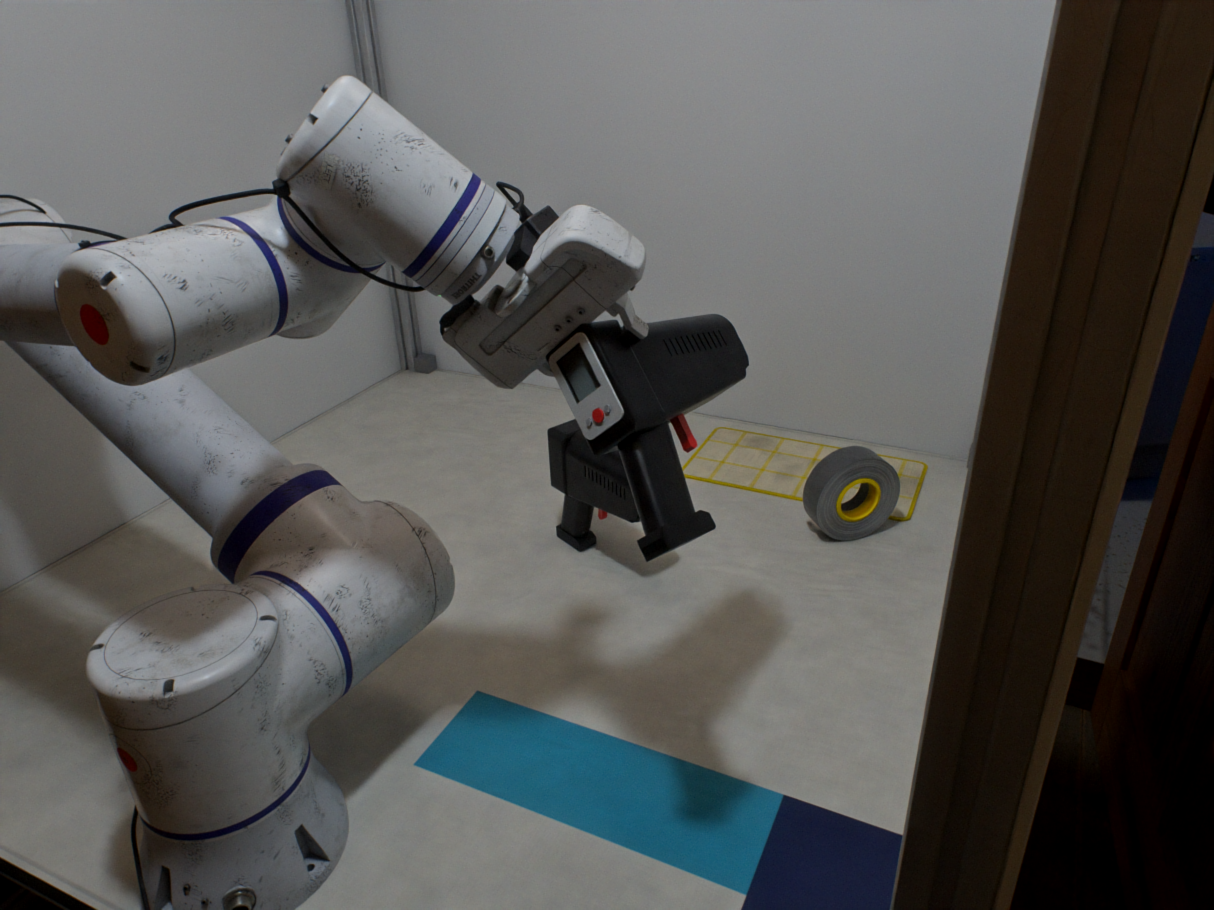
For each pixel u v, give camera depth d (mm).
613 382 740
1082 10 234
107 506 1481
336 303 765
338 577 896
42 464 1369
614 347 756
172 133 1468
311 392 1860
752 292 1689
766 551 1393
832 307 1634
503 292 777
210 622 810
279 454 1009
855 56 1440
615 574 1347
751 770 1003
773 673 1144
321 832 889
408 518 986
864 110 1469
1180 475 1624
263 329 703
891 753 1021
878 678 1132
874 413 1688
